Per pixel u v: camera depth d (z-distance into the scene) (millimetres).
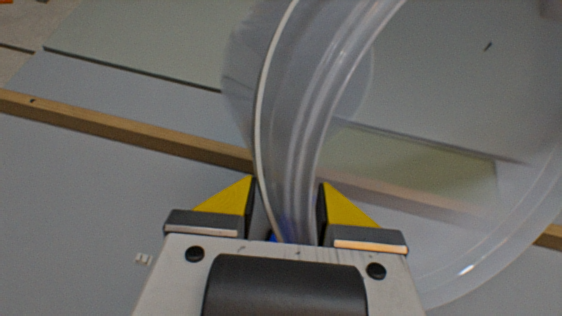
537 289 502
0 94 541
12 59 659
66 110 537
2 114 569
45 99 545
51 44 662
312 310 82
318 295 84
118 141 564
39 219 485
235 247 111
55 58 644
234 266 89
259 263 91
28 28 706
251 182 160
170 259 105
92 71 637
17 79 610
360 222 138
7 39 684
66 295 438
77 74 629
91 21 707
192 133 586
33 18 723
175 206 514
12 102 539
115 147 557
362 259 111
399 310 96
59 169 527
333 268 92
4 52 666
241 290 84
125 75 640
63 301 434
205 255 108
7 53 665
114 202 508
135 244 479
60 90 607
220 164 554
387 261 111
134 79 637
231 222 127
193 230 123
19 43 682
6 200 494
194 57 682
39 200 499
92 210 499
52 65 635
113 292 445
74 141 556
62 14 738
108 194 514
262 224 512
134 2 752
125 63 655
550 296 499
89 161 539
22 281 442
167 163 551
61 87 610
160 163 550
